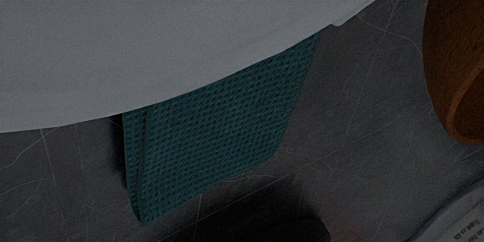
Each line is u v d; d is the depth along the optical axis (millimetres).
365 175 482
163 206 348
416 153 494
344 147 434
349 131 420
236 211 433
